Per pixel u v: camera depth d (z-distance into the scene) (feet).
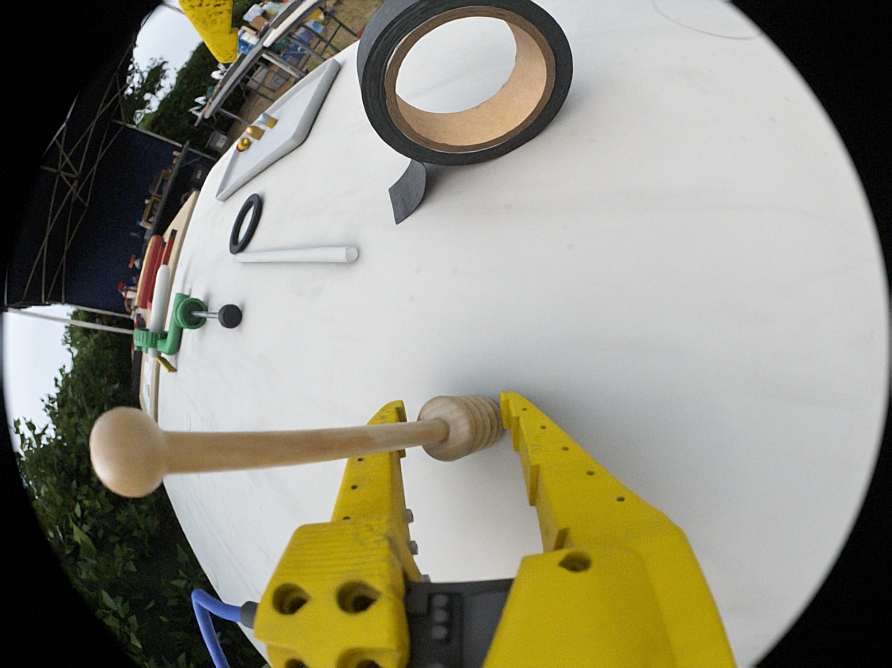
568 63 0.260
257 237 0.826
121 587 0.983
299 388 0.586
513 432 0.290
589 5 0.335
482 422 0.323
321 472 0.525
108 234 9.045
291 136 0.733
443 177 0.456
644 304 0.291
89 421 2.366
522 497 0.334
